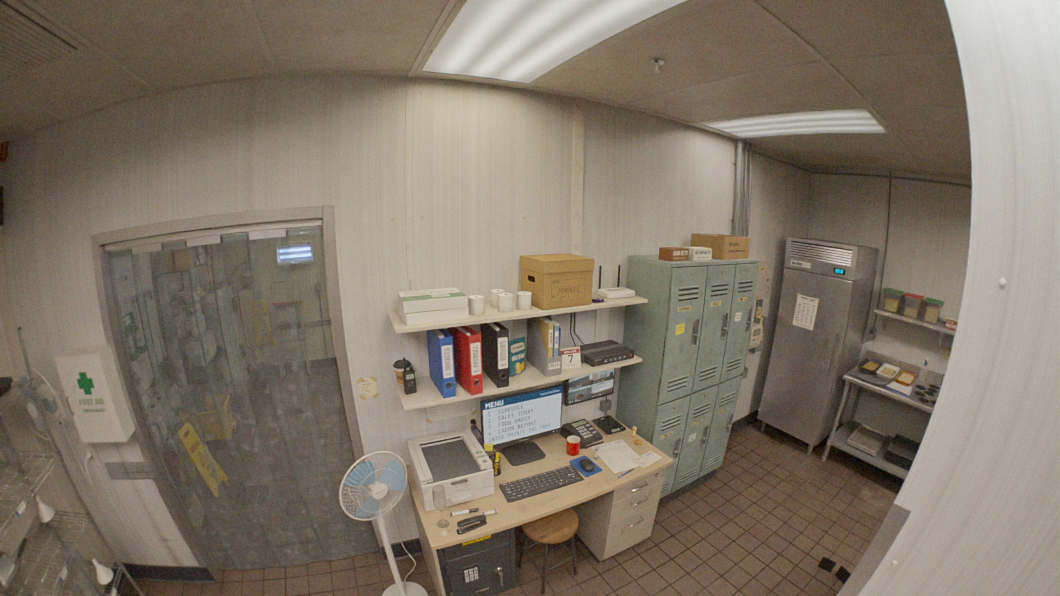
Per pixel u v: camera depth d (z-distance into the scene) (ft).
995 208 1.059
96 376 3.305
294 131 4.618
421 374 6.357
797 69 3.816
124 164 3.360
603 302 6.698
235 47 3.032
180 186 3.956
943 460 1.386
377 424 6.164
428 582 6.333
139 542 4.059
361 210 5.356
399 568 6.590
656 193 7.850
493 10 3.273
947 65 2.079
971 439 1.222
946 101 2.868
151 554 4.203
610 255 7.627
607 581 6.483
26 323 2.556
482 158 6.028
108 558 3.488
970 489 1.156
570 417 8.086
